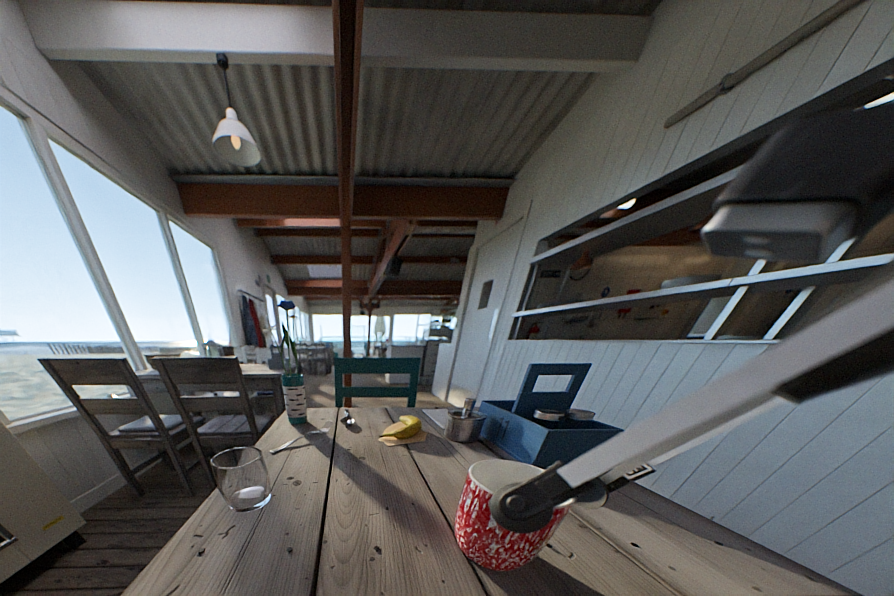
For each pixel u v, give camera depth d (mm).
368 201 2475
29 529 1027
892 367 91
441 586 218
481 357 3052
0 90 1168
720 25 1076
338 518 301
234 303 3598
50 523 1099
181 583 221
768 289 1112
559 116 1843
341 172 1816
